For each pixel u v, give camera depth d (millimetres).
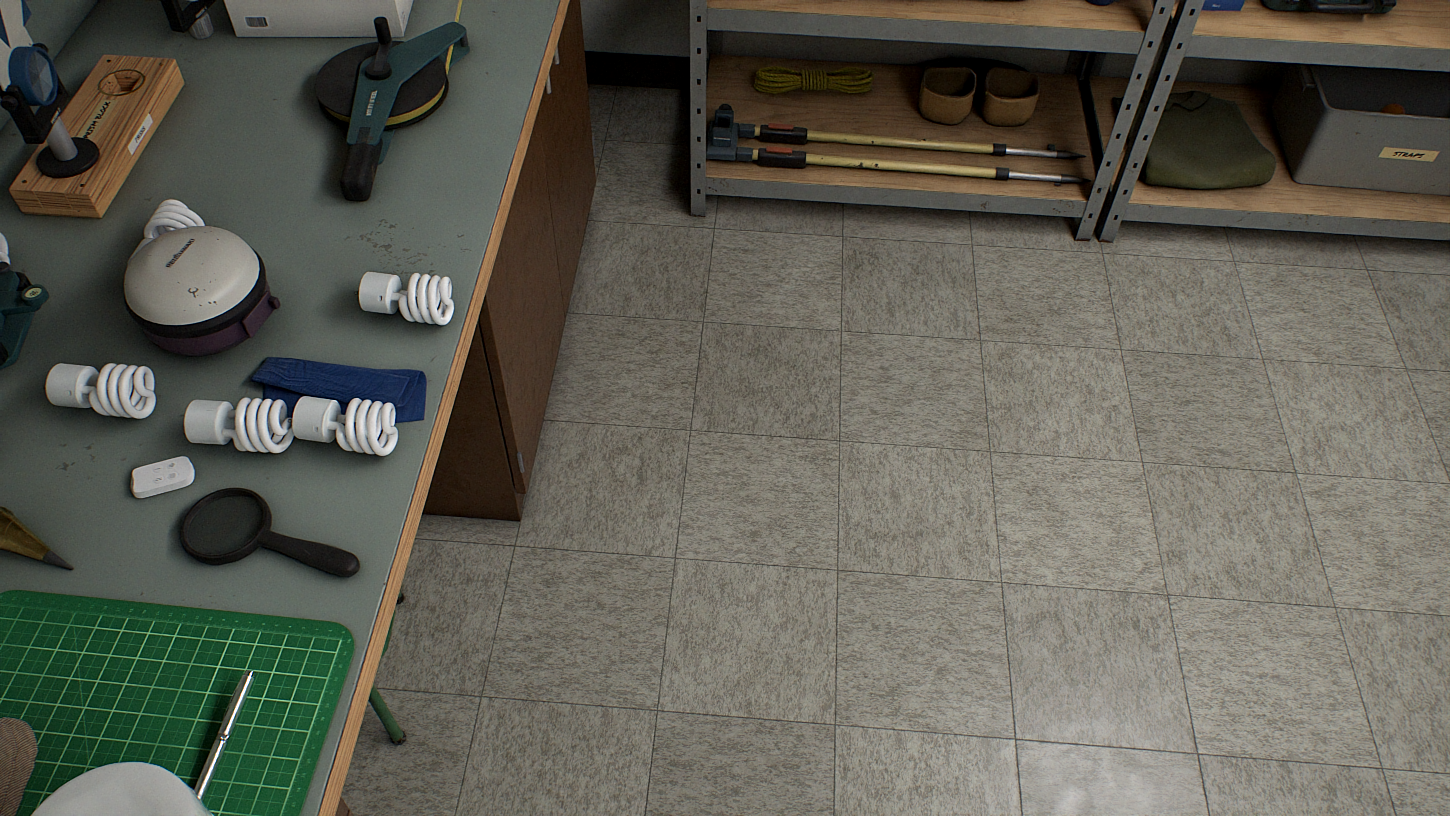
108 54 1638
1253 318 2585
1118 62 2927
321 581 1105
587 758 1924
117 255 1382
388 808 1867
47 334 1301
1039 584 2146
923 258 2693
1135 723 1976
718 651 2051
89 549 1124
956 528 2222
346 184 1422
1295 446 2359
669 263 2671
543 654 2043
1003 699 2001
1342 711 1995
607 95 3070
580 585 2132
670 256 2685
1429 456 2347
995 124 2811
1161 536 2217
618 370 2463
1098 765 1929
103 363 1275
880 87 2911
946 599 2124
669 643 2060
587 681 2011
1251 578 2161
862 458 2324
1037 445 2351
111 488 1170
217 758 977
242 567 1114
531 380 2122
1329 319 2587
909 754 1936
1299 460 2336
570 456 2318
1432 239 2656
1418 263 2705
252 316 1253
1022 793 1897
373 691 1814
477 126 1547
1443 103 2819
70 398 1199
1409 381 2474
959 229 2757
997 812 1877
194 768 986
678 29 2953
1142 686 2020
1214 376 2475
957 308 2592
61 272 1363
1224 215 2648
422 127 1544
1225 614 2112
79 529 1139
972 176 2686
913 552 2186
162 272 1211
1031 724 1973
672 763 1921
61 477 1178
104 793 840
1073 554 2188
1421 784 1916
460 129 1542
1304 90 2659
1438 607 2127
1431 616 2115
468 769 1910
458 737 1944
